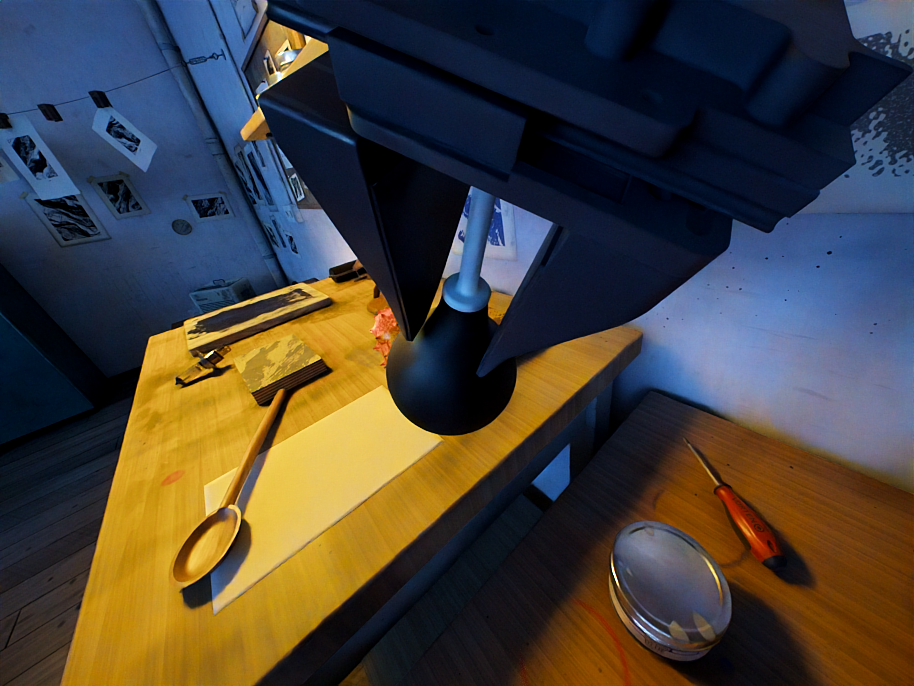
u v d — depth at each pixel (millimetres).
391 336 359
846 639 237
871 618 244
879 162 256
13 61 1793
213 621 221
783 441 402
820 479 339
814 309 327
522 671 247
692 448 379
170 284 2491
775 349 366
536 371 413
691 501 339
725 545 300
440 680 249
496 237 627
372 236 71
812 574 272
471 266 96
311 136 54
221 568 251
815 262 311
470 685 245
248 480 325
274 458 347
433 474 299
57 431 1985
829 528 299
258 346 608
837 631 241
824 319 324
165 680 197
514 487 418
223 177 2513
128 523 301
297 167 63
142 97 2132
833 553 283
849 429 347
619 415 591
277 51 983
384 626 320
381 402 404
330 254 1558
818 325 330
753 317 369
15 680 907
